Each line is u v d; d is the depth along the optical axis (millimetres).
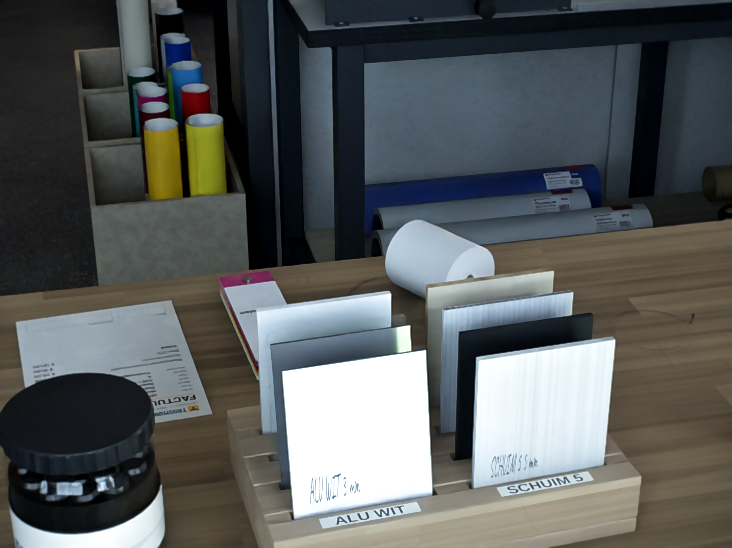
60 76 4829
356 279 1350
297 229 3251
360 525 918
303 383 907
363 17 2302
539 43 2448
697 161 3553
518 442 949
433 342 1025
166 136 2939
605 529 980
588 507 966
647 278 1349
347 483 936
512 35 2429
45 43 5178
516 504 946
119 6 3598
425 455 946
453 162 3394
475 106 3339
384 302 996
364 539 922
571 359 930
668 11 2397
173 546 977
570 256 1394
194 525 999
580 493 958
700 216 3317
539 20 2350
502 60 3300
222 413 1133
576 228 3016
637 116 3360
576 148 3455
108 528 893
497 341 951
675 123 3487
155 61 3914
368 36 2293
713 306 1297
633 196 3439
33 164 4098
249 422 1031
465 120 3350
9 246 3592
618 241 1425
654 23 2401
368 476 939
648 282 1342
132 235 2988
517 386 927
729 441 1093
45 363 1205
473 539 949
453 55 2421
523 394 932
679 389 1164
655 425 1115
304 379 907
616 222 3036
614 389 1165
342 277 1354
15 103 4581
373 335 951
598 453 974
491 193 3206
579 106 3403
